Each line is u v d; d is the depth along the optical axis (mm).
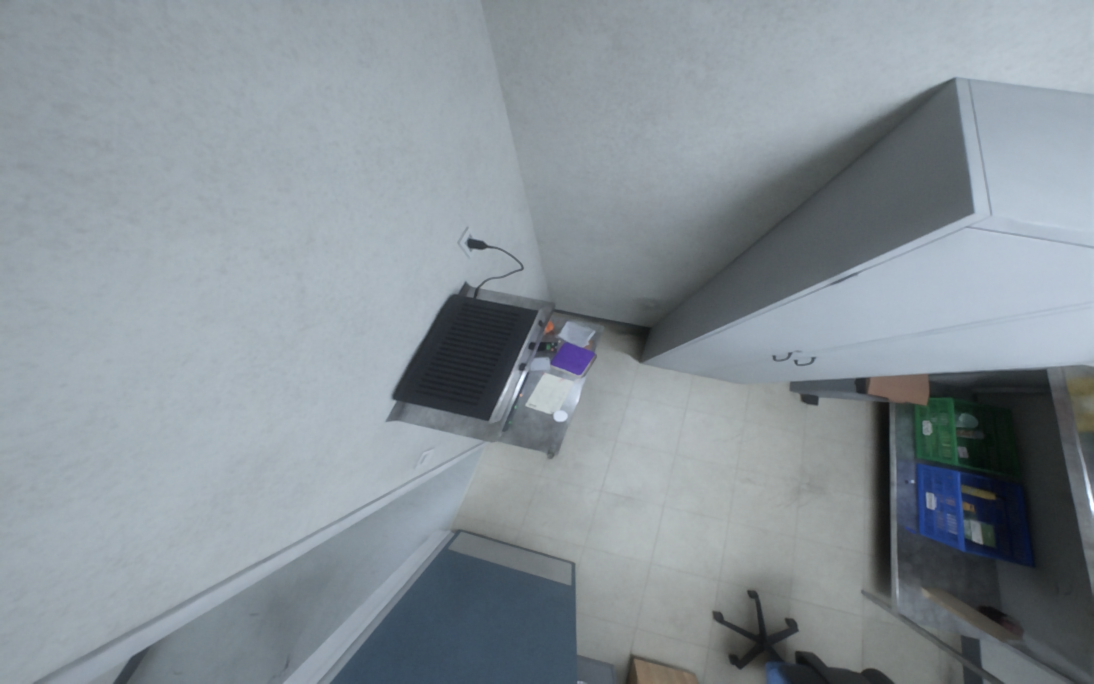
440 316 718
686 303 1491
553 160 792
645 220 960
